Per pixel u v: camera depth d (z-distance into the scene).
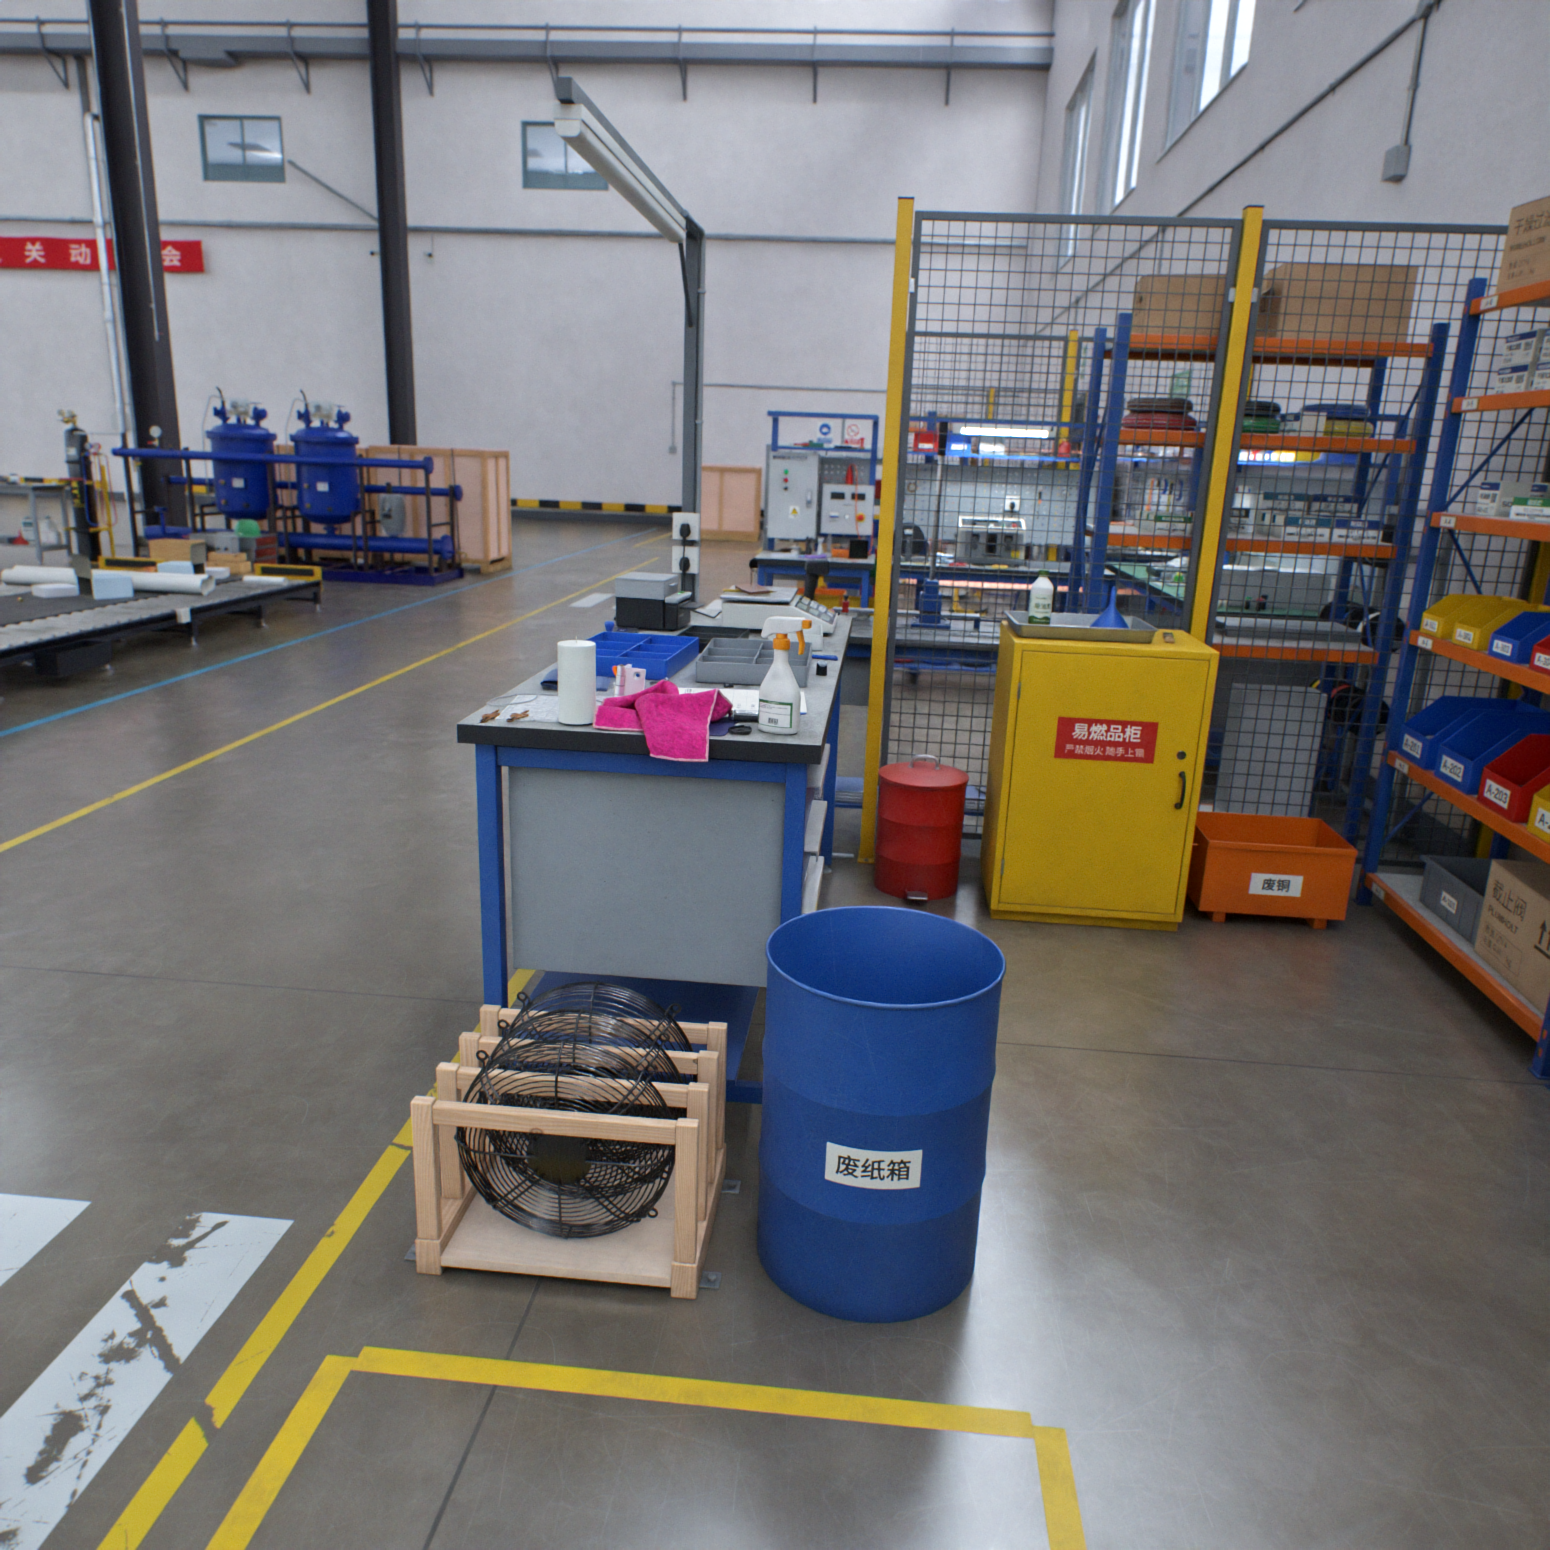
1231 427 3.742
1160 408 4.026
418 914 3.600
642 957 2.403
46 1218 2.160
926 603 4.402
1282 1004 3.227
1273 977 3.397
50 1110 2.500
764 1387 1.838
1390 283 3.614
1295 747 4.291
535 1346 1.903
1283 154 6.796
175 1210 2.198
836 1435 1.754
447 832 4.356
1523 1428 1.818
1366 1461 1.746
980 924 3.697
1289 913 3.753
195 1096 2.574
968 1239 2.043
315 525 12.742
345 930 3.463
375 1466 1.670
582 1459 1.695
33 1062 2.684
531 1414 1.770
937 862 3.845
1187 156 9.148
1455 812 4.332
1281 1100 2.736
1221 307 3.683
